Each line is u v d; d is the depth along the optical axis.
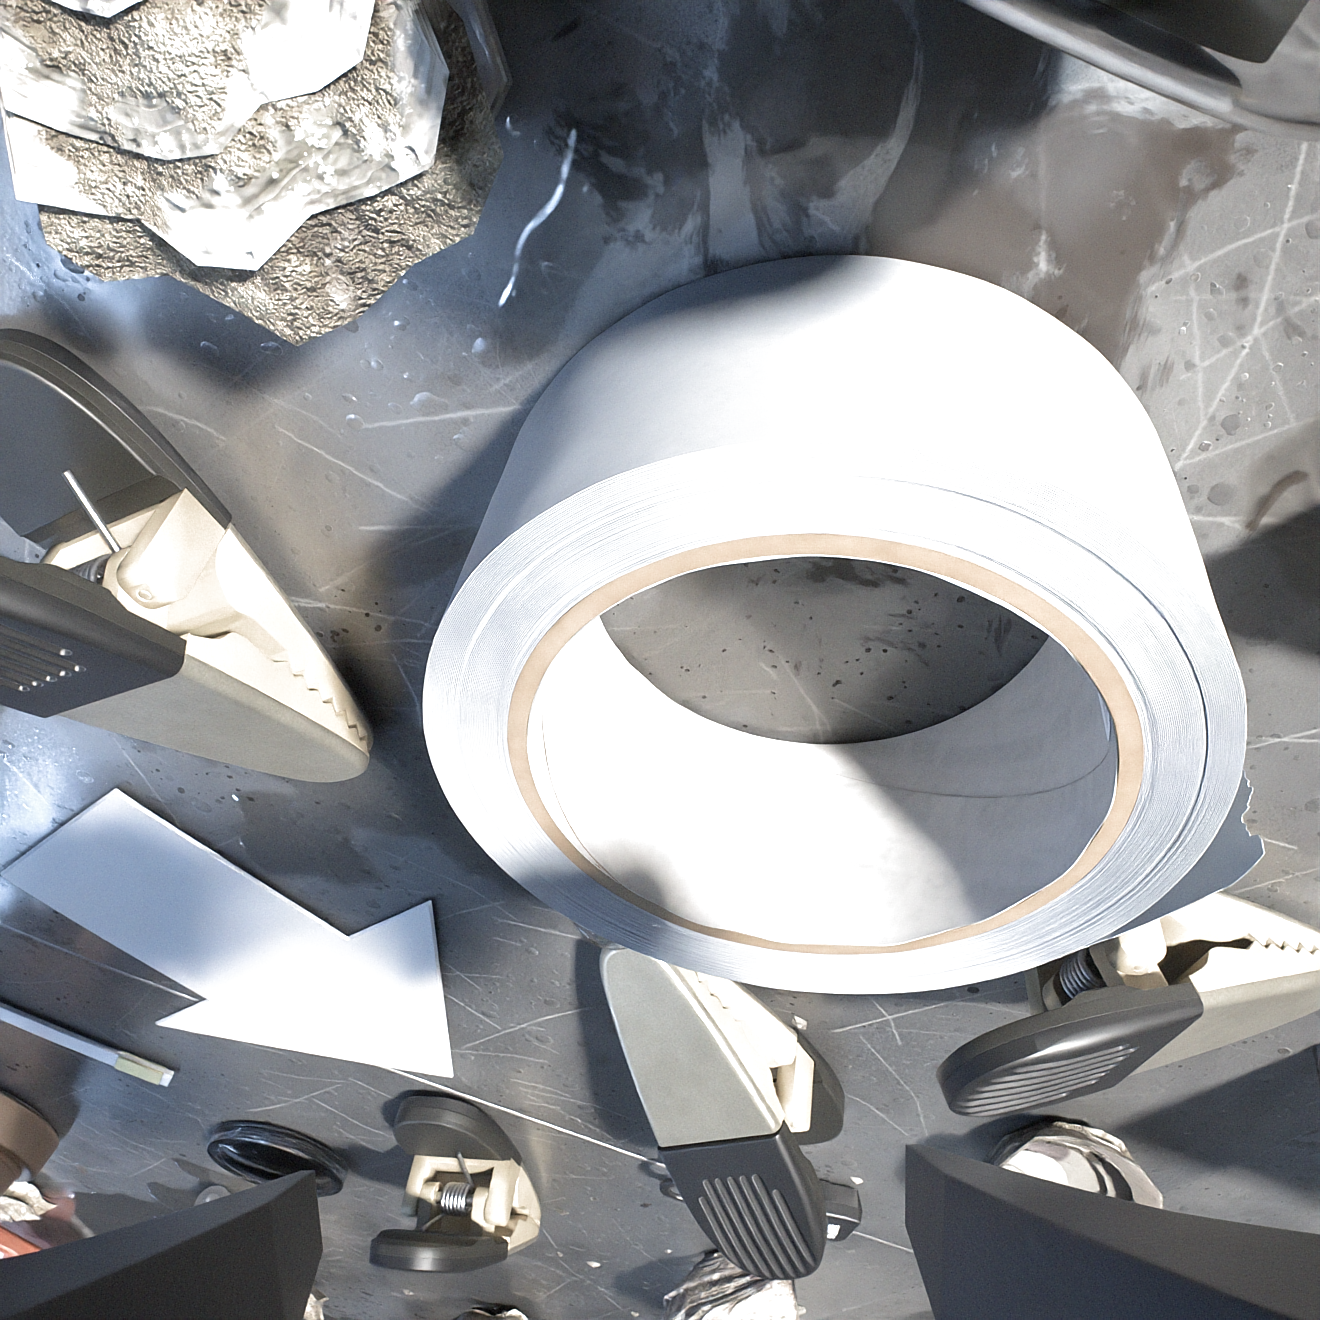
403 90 0.105
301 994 0.313
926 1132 0.323
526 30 0.131
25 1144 0.419
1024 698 0.185
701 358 0.130
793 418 0.116
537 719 0.159
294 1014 0.323
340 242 0.119
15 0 0.095
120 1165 0.459
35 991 0.346
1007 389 0.124
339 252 0.120
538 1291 0.492
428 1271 0.321
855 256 0.143
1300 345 0.144
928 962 0.178
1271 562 0.169
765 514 0.120
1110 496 0.118
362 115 0.107
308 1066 0.353
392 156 0.110
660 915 0.180
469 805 0.166
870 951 0.178
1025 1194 0.097
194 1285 0.091
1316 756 0.196
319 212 0.115
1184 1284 0.069
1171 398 0.152
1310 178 0.128
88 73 0.101
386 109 0.106
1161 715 0.133
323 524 0.191
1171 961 0.222
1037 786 0.172
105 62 0.100
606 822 0.178
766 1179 0.266
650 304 0.150
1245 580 0.172
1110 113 0.127
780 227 0.144
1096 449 0.124
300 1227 0.115
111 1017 0.350
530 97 0.136
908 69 0.127
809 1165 0.269
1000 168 0.134
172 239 0.115
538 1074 0.333
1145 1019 0.193
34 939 0.320
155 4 0.096
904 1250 0.393
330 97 0.106
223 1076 0.369
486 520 0.146
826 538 0.121
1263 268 0.137
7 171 0.151
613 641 0.200
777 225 0.143
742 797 0.200
